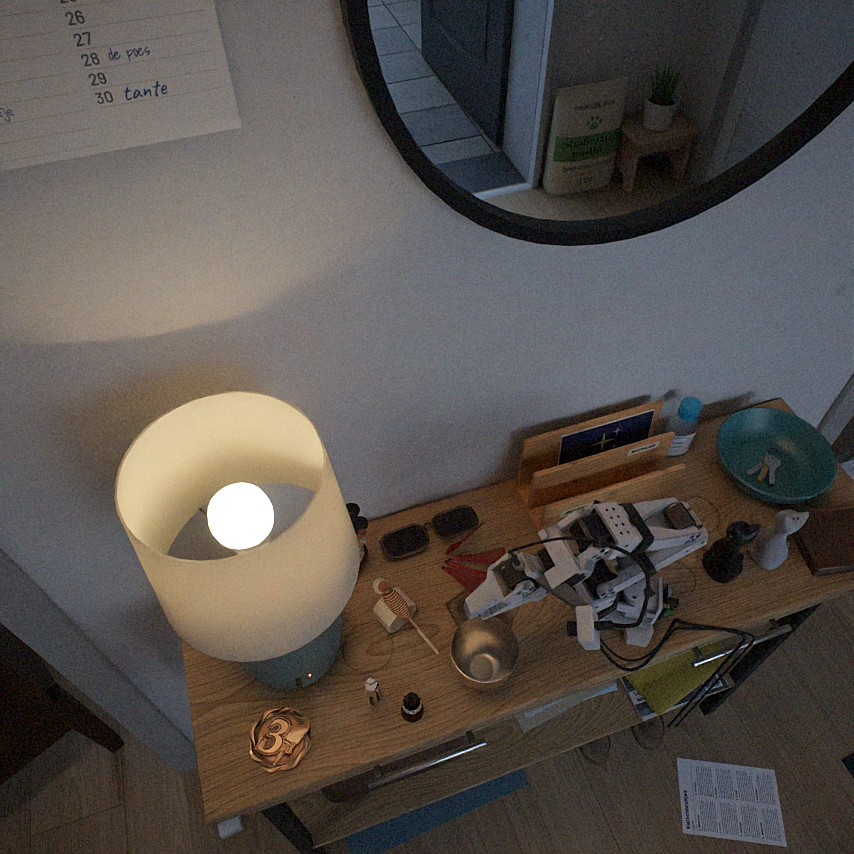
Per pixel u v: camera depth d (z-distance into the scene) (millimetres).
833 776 1558
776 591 971
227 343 711
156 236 598
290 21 508
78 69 482
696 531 793
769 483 1064
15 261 574
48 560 874
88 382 690
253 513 654
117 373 693
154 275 626
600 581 832
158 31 481
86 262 595
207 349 708
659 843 1482
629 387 1015
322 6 508
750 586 976
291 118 561
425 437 942
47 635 983
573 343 896
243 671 910
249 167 580
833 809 1518
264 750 846
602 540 727
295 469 782
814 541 995
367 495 1000
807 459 1082
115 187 556
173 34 485
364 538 941
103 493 816
